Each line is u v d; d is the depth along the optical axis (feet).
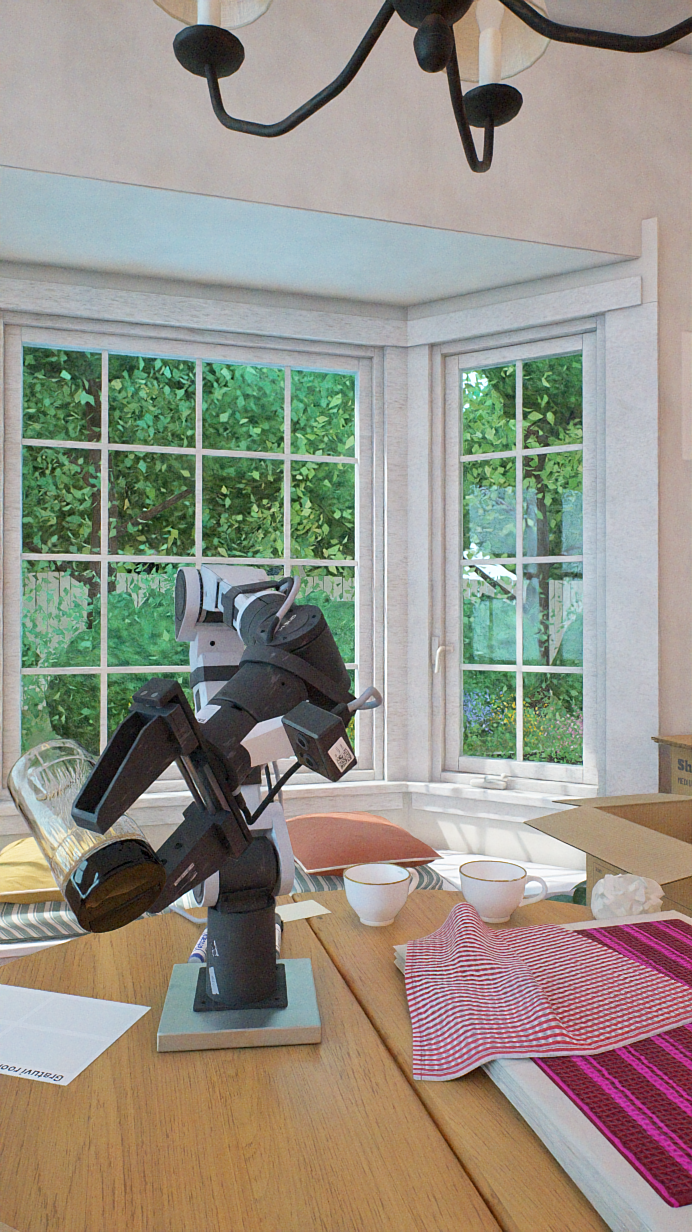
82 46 5.936
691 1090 2.035
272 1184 1.809
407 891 3.355
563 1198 1.766
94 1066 2.286
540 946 2.910
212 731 1.803
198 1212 1.723
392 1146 1.940
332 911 3.502
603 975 2.673
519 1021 2.346
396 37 6.611
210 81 2.597
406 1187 1.800
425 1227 1.681
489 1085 2.194
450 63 2.282
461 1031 2.348
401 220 6.610
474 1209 1.733
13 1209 1.732
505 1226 1.700
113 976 2.863
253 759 1.843
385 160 6.576
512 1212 1.724
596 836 4.780
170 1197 1.768
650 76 7.277
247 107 6.268
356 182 6.506
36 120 5.845
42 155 5.854
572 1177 1.799
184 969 2.790
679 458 7.326
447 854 7.935
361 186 6.518
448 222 6.724
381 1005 2.649
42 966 2.945
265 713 1.882
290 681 1.957
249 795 2.678
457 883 7.062
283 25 6.353
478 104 2.843
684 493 7.338
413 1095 2.152
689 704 7.333
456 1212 1.724
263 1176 1.835
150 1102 2.116
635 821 5.500
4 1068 2.272
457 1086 2.190
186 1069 2.271
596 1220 1.701
